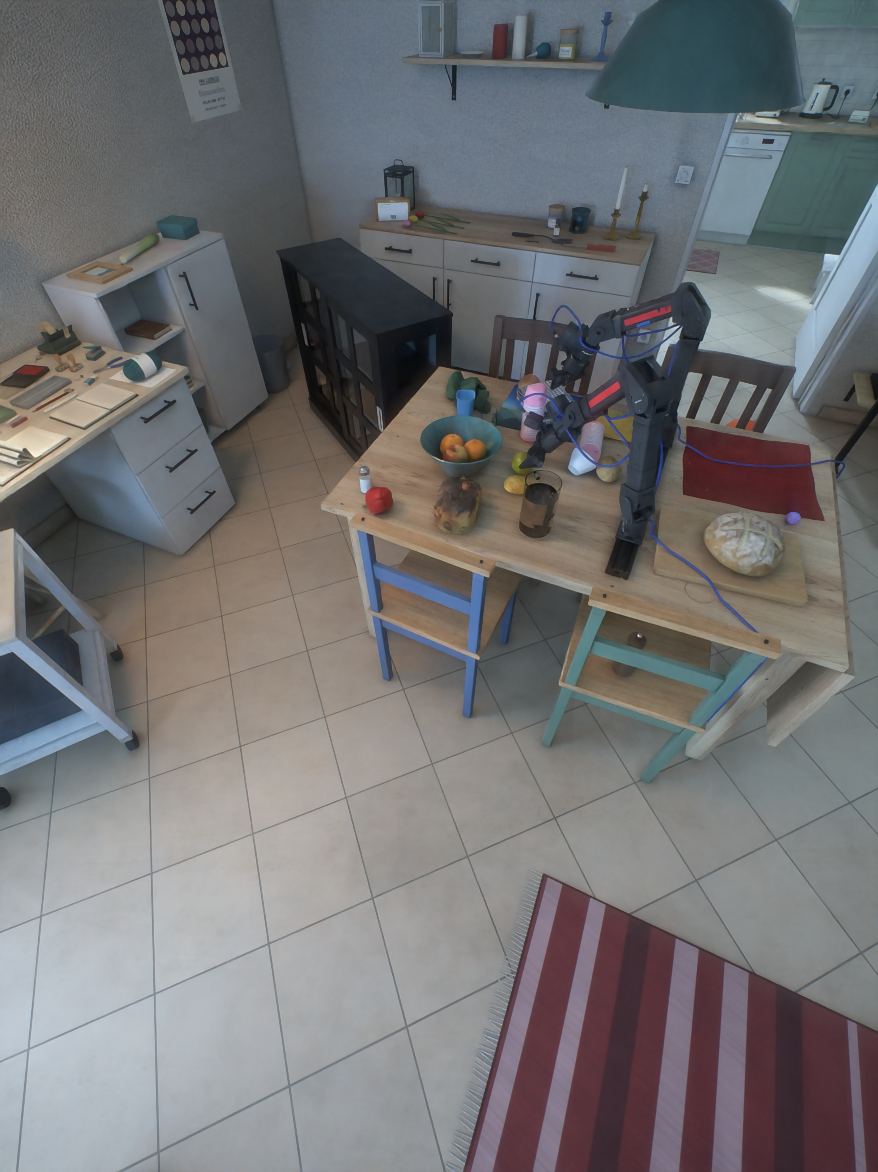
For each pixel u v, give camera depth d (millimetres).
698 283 4430
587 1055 1287
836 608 1254
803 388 3166
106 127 2215
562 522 1462
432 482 1584
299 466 2853
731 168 4612
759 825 1630
